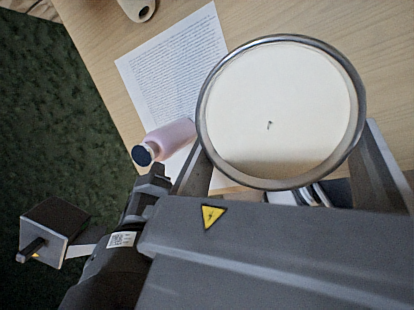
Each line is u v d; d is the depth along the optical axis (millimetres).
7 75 1903
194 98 483
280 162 119
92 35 511
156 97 517
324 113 100
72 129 1935
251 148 121
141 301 67
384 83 356
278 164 120
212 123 122
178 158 569
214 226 72
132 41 481
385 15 326
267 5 367
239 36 401
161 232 78
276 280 58
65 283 3443
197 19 414
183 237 73
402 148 384
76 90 1715
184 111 506
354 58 355
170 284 67
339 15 342
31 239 196
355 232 57
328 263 55
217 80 109
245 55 99
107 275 175
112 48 506
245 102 110
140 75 508
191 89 477
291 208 67
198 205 80
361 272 52
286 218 66
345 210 62
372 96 367
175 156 570
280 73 98
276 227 65
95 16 489
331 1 339
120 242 199
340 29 347
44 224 184
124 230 227
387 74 350
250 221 69
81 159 2054
